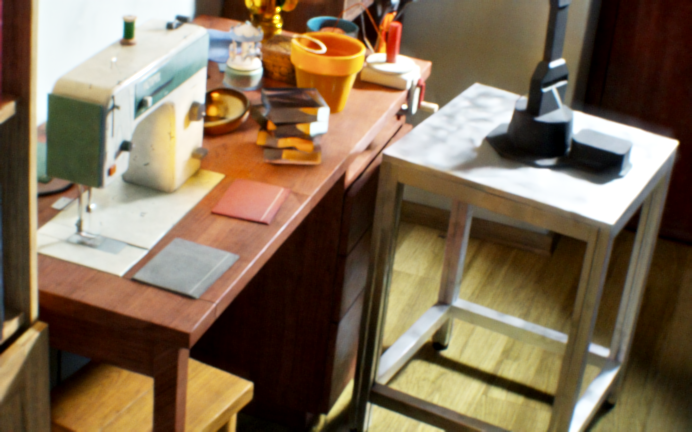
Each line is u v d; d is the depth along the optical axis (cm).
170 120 225.1
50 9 247.7
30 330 195.7
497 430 285.6
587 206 259.0
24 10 175.5
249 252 217.3
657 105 388.6
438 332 335.5
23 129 183.2
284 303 288.3
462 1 367.0
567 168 273.7
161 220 223.5
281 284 286.6
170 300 201.8
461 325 349.0
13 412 194.5
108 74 205.0
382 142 293.5
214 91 263.2
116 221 221.6
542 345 322.9
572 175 270.9
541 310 359.7
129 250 214.2
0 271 183.7
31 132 183.3
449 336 337.1
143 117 212.5
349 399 314.7
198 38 225.7
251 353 296.4
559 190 264.0
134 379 236.3
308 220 278.2
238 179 239.2
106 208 225.2
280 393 298.3
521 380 328.9
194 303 201.8
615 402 321.1
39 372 198.3
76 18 258.7
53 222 219.0
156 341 199.5
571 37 361.2
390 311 351.7
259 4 291.7
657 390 330.2
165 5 297.5
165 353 199.9
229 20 313.1
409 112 289.1
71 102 199.2
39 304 201.8
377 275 283.5
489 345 341.7
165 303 200.9
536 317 356.3
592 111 395.9
